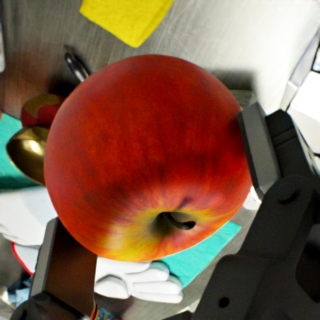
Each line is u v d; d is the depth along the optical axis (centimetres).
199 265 80.2
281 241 9.6
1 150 72.8
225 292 9.1
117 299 110.9
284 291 9.3
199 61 45.1
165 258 82.9
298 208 9.8
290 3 37.2
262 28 39.9
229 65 44.2
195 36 43.0
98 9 40.9
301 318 9.9
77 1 44.6
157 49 45.8
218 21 40.9
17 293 119.6
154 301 103.0
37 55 52.7
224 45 42.6
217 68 45.0
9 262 117.9
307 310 10.0
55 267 15.3
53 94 54.6
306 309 10.0
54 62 52.6
